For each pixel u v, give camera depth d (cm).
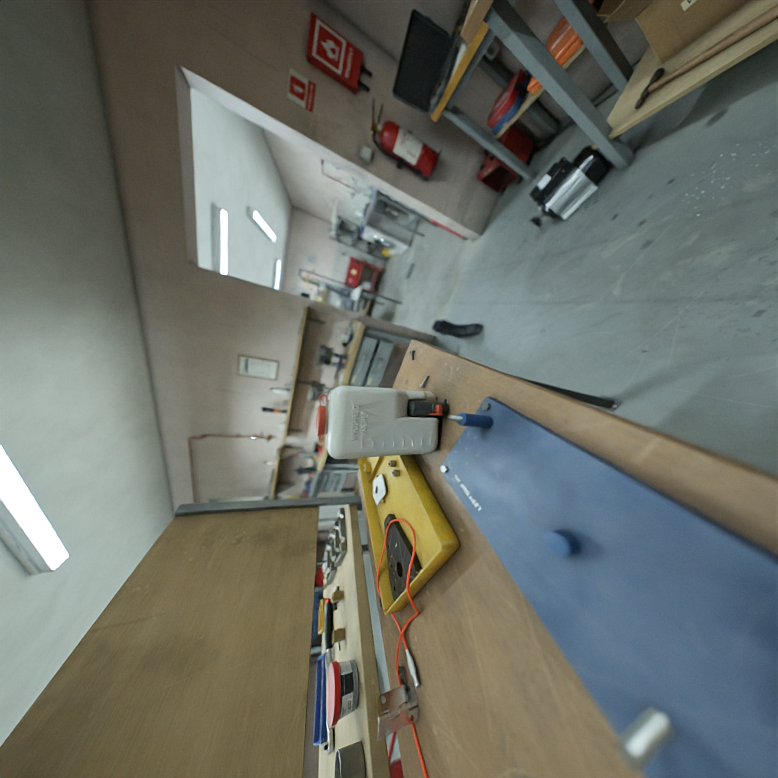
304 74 124.6
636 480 13.2
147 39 107.0
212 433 228.6
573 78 116.0
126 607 42.1
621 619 12.4
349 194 375.0
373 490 54.0
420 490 32.7
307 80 125.9
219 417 221.2
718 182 72.6
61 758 28.6
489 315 163.7
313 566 57.2
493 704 19.0
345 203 410.1
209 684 36.6
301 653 42.6
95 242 122.8
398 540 37.3
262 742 33.2
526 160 160.9
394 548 38.0
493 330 156.5
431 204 173.2
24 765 27.6
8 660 125.5
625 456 14.5
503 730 17.9
